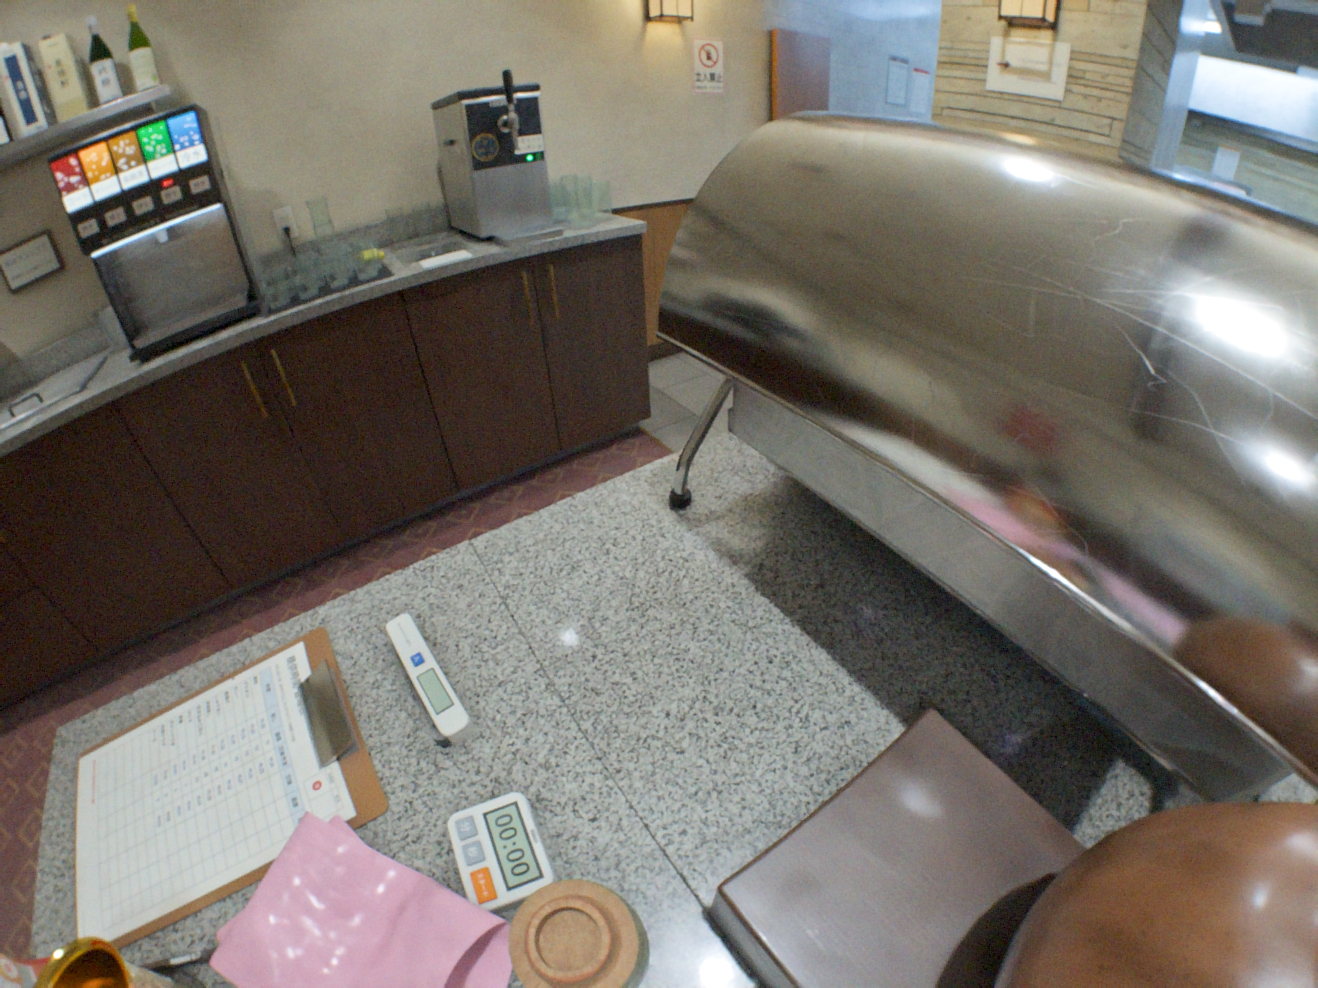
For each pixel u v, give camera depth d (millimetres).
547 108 1841
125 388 1044
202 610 1577
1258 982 62
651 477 672
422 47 1460
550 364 1843
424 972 234
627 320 1921
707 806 364
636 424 2336
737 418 500
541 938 238
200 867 297
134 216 917
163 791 340
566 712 429
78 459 1045
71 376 1122
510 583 544
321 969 253
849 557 552
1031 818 244
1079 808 321
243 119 1270
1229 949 73
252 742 389
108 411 1053
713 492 645
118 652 1414
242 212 1306
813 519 601
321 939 266
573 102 1879
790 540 577
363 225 1717
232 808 340
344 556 1791
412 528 1898
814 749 393
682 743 405
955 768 276
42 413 965
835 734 401
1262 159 2669
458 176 1565
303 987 239
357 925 283
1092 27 1033
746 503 627
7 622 1042
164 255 1115
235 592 1631
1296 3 668
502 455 1931
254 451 1384
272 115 1320
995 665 434
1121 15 942
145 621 1377
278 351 1290
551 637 490
